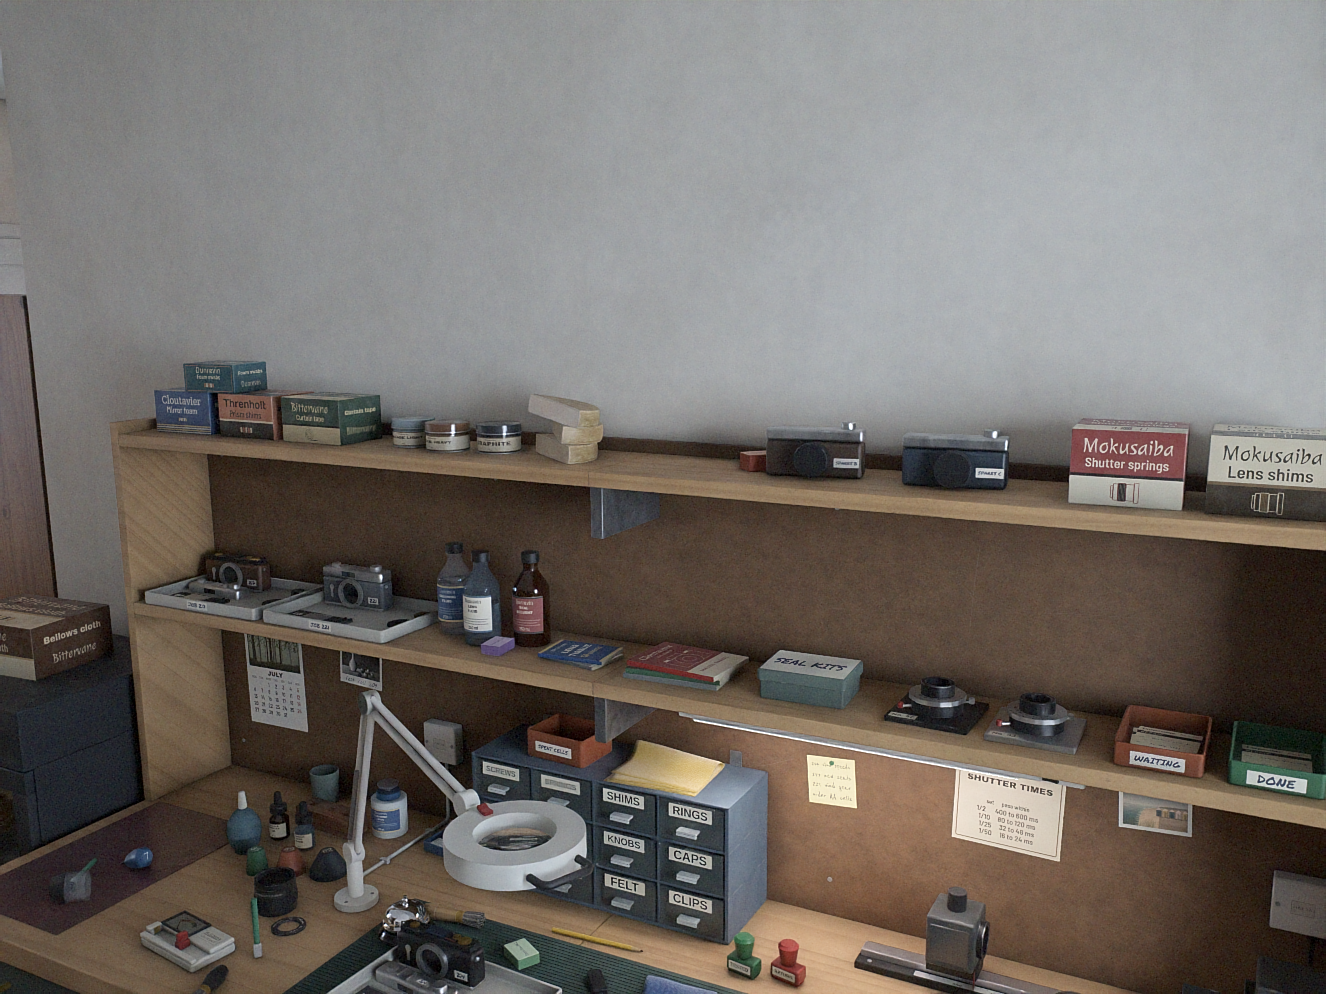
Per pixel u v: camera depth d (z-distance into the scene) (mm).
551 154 1844
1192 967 1580
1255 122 1397
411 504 2072
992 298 1570
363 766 1775
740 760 1844
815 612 1748
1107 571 1545
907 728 1535
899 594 1683
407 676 2144
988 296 1572
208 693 2337
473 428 1990
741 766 1846
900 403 1652
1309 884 1473
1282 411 1434
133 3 2201
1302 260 1398
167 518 2217
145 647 2196
